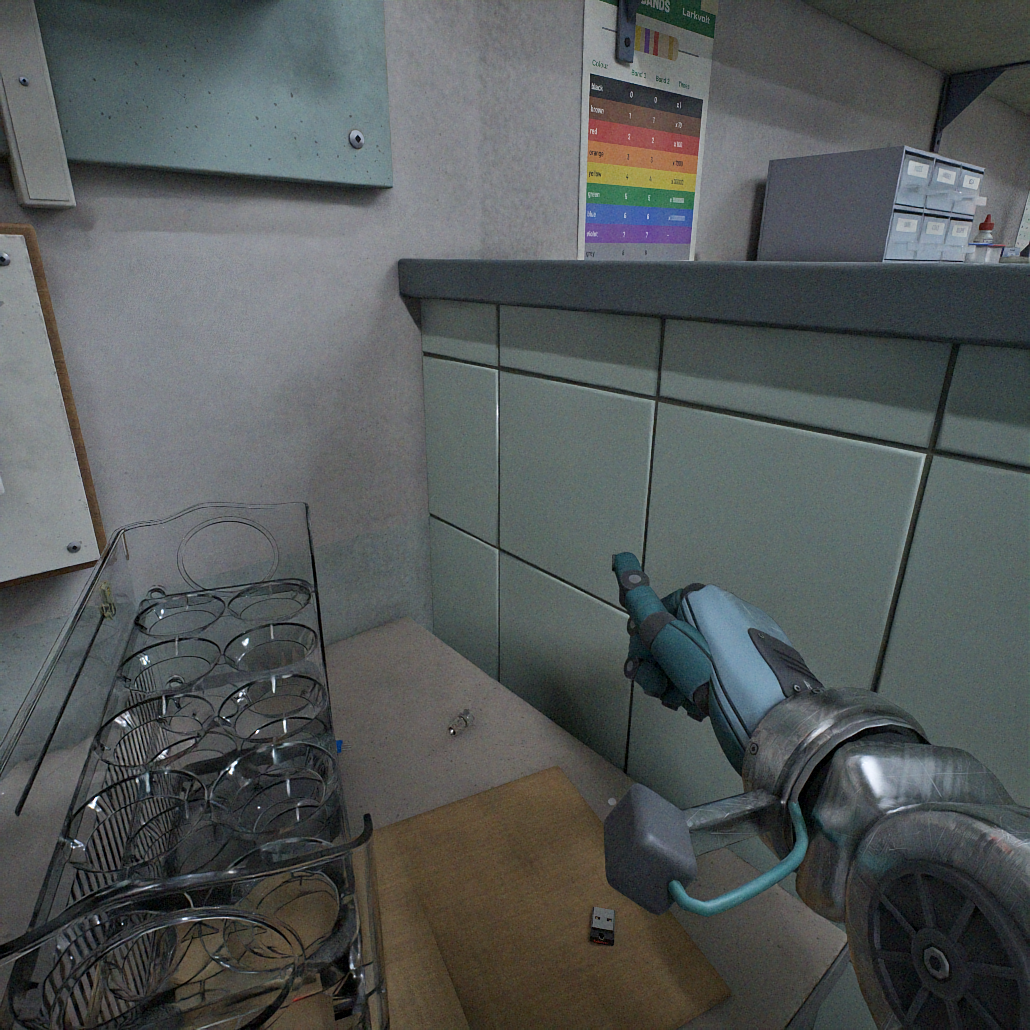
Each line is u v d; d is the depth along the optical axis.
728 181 0.799
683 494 0.403
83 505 0.400
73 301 0.412
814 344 0.323
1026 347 0.245
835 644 0.350
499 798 0.427
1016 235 1.544
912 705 0.326
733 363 0.358
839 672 0.352
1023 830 0.147
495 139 0.575
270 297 0.489
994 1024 0.135
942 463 0.292
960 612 0.300
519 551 0.542
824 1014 0.411
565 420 0.467
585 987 0.316
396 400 0.583
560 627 0.524
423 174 0.540
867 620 0.334
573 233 0.662
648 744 0.477
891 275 0.272
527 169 0.605
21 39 0.344
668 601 0.310
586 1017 0.304
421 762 0.463
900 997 0.157
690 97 0.715
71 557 0.404
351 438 0.564
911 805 0.167
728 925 0.351
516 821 0.409
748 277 0.318
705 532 0.397
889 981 0.159
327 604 0.594
